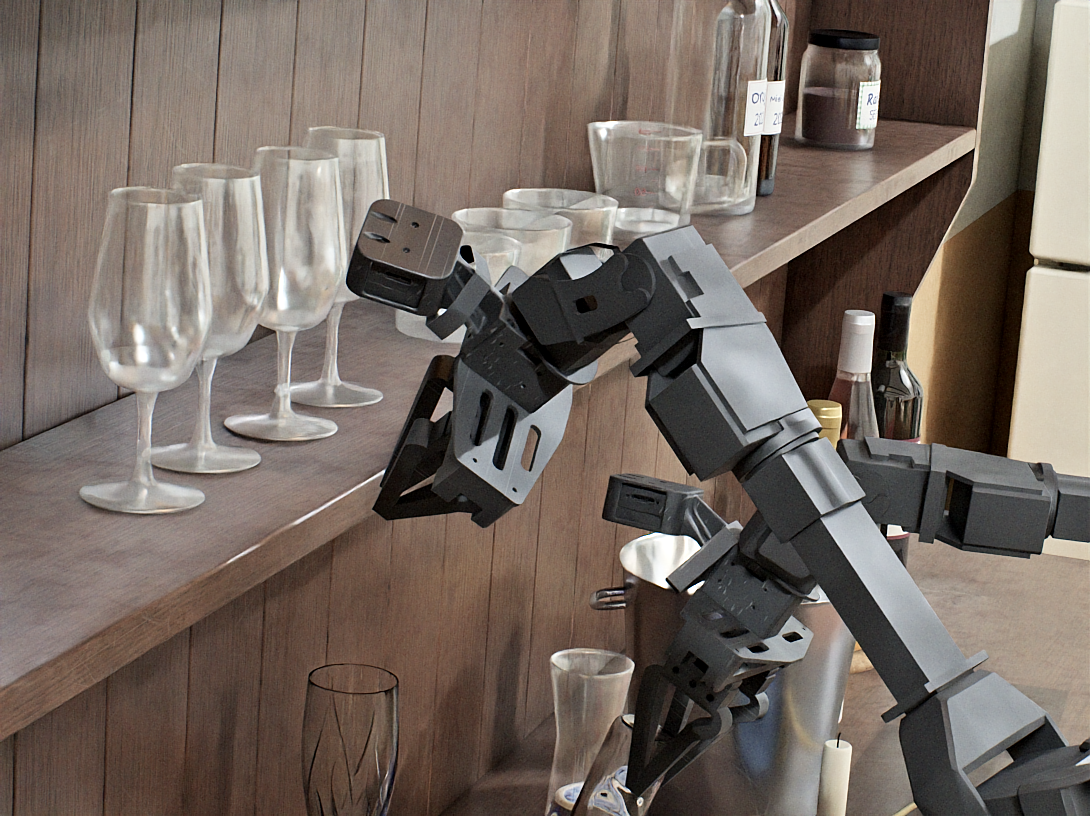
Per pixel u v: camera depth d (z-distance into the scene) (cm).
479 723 238.3
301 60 186.5
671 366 137.3
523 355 141.7
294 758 200.8
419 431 143.9
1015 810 129.4
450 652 229.2
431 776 228.7
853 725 261.7
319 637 202.5
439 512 146.7
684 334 135.1
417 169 208.8
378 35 198.4
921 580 307.7
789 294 319.0
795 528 135.2
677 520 165.0
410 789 224.4
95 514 144.7
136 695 175.1
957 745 130.9
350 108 195.4
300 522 147.6
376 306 198.0
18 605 129.8
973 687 134.5
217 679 186.5
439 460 143.7
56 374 160.0
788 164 274.5
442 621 226.5
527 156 231.3
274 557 144.8
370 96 198.5
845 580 134.6
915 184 313.4
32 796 163.4
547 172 236.5
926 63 310.9
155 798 179.5
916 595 137.0
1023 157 472.5
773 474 135.4
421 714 224.6
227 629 187.0
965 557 317.5
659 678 162.5
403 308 139.5
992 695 135.3
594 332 138.6
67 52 156.3
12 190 152.5
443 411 171.6
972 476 161.2
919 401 301.5
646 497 165.5
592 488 260.0
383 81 200.4
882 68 312.2
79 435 158.9
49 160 156.0
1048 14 467.7
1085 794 129.0
